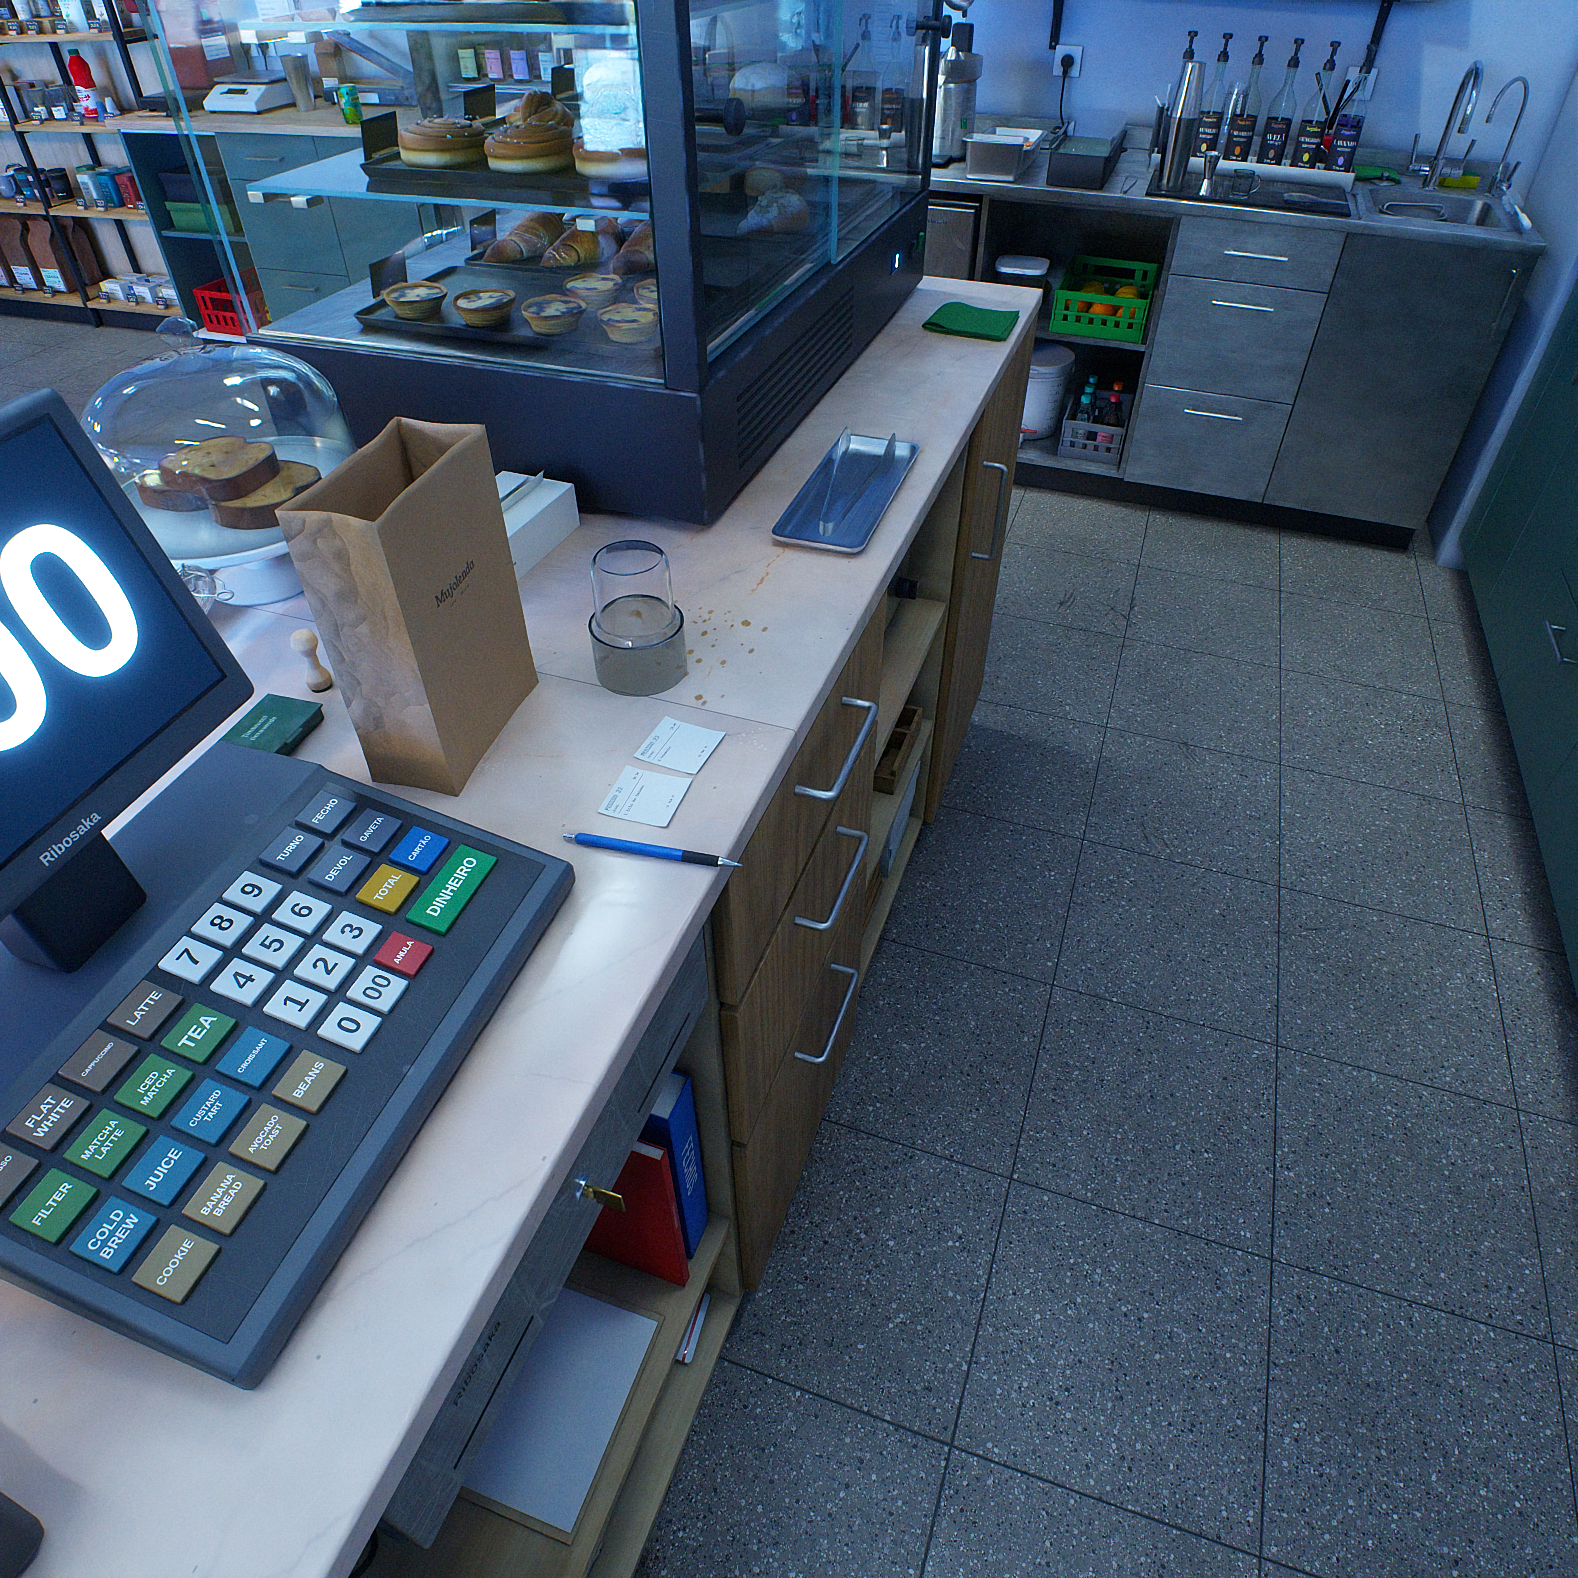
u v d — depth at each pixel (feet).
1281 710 8.115
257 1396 1.599
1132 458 10.192
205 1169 1.746
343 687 2.476
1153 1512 4.140
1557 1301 4.733
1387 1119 5.466
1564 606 6.954
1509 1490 4.157
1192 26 9.466
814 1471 4.267
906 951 6.338
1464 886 6.718
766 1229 4.315
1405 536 9.957
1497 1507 4.112
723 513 3.774
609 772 2.714
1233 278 8.847
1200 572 9.678
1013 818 7.206
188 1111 1.796
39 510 1.736
